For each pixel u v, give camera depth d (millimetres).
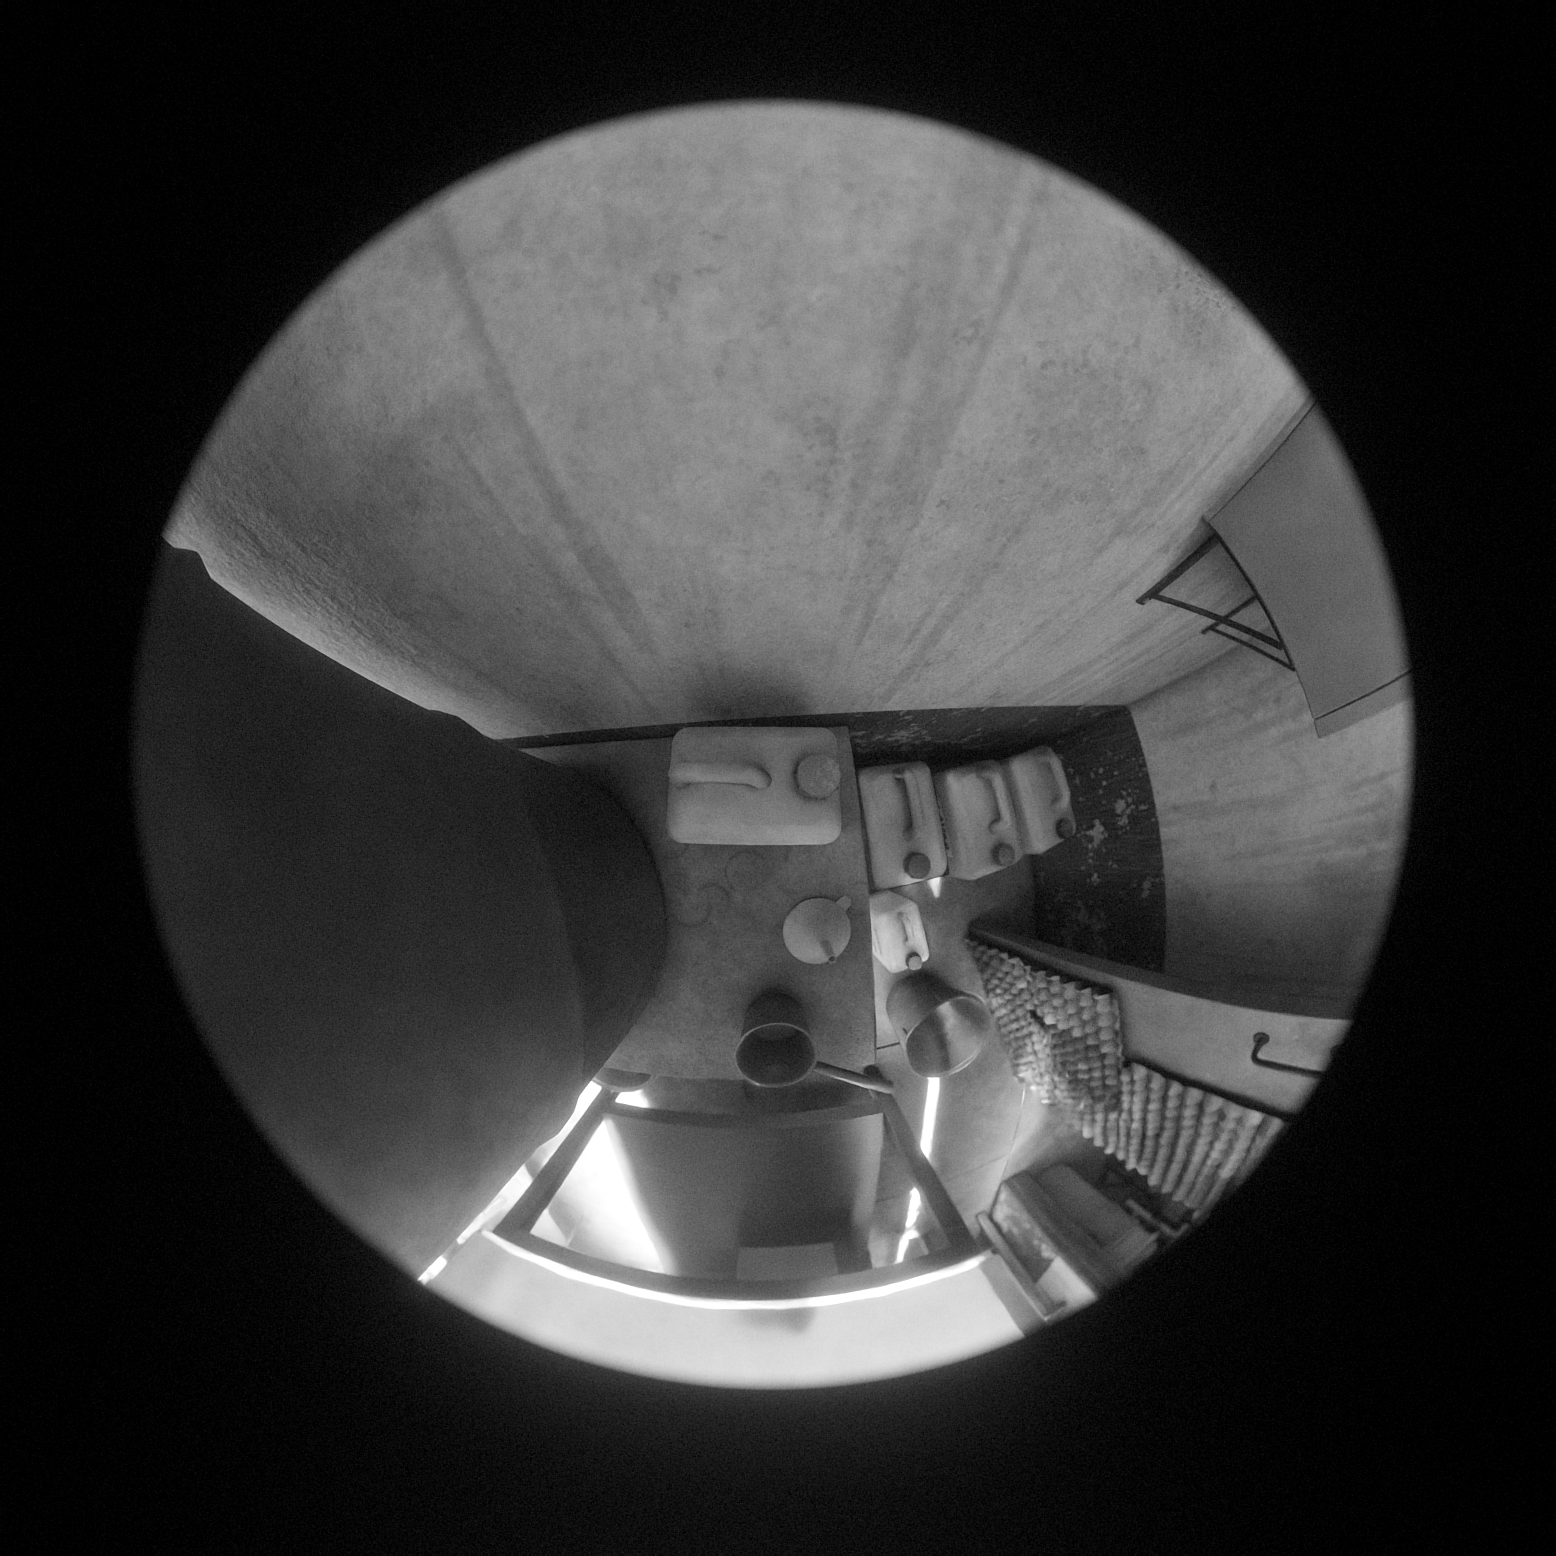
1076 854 732
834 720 548
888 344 68
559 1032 147
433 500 93
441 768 154
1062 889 771
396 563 116
